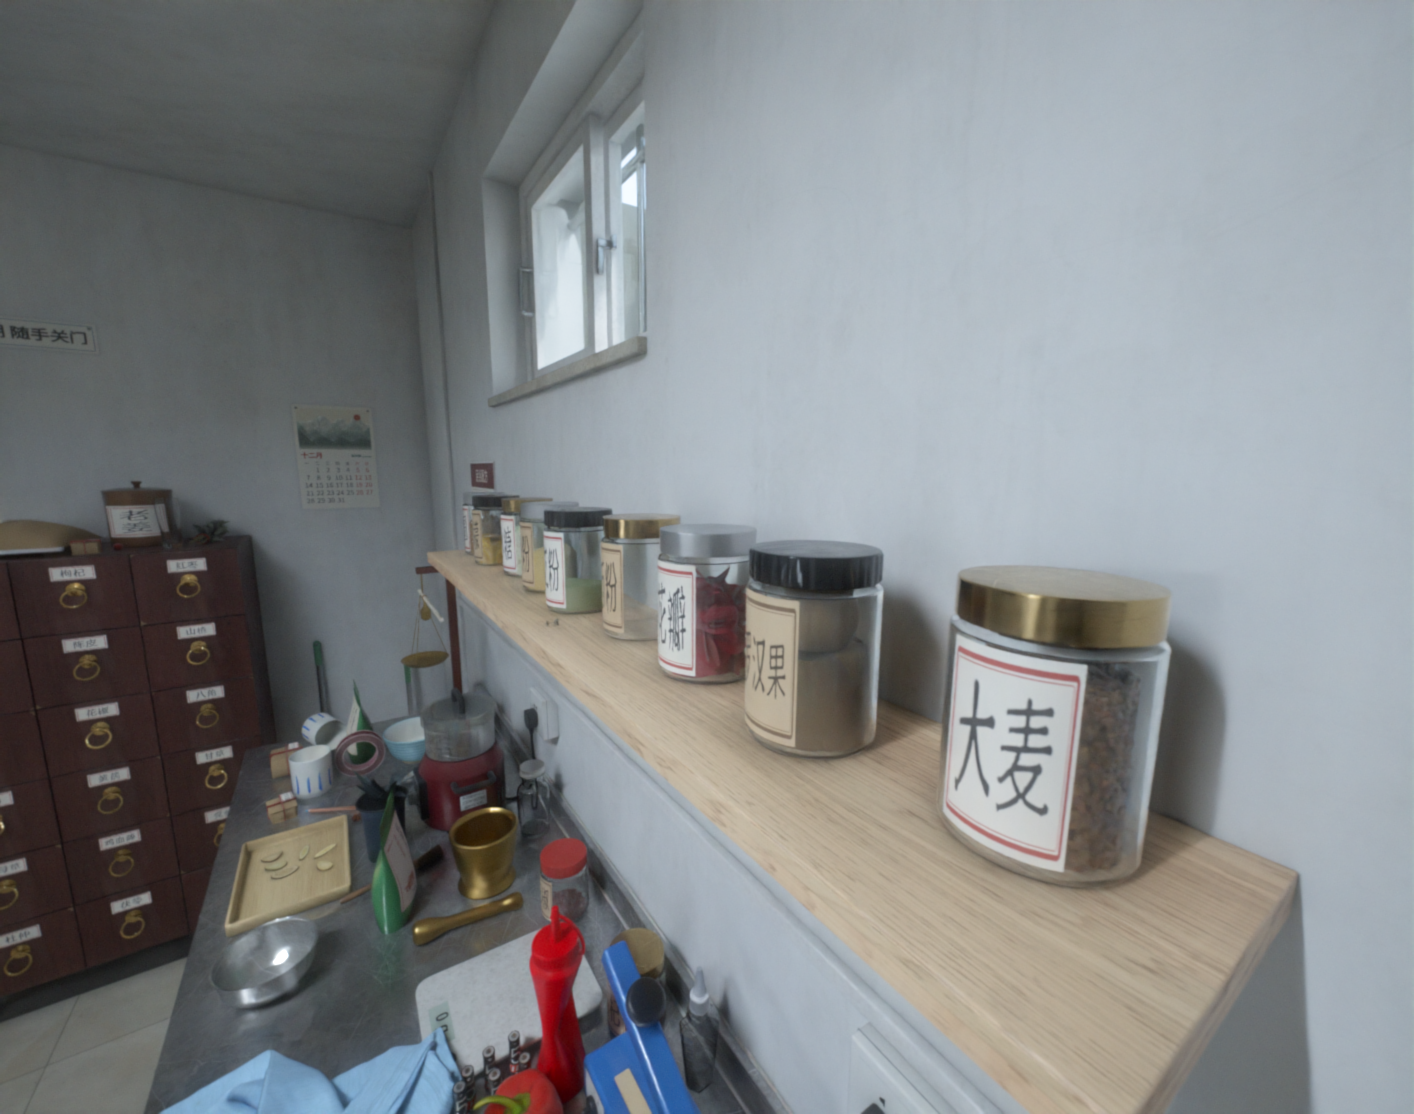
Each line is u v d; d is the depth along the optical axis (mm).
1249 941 221
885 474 435
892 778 336
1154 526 295
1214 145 264
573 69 953
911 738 385
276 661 2143
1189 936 223
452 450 1886
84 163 1711
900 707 435
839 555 342
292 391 2059
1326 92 234
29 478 1736
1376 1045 245
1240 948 217
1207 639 281
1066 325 322
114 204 1756
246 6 1133
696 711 428
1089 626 230
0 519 1715
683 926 781
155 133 1564
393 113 1474
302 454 2097
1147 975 205
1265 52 247
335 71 1318
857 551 358
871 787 326
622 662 535
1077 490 324
